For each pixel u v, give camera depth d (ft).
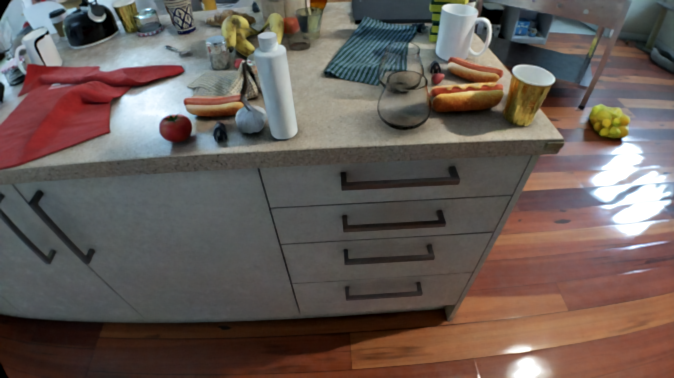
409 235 2.726
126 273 2.918
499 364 3.760
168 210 2.326
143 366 3.747
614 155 6.381
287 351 3.921
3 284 3.051
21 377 3.452
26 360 3.636
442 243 2.843
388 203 2.416
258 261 2.872
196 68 2.673
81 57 3.010
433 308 4.225
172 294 3.238
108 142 2.001
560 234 5.050
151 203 2.262
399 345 3.959
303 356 3.880
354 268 3.055
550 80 1.909
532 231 5.105
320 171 2.143
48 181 2.041
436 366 3.777
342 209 2.434
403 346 3.950
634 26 10.663
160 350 3.893
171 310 3.507
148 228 2.460
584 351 3.795
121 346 3.903
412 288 3.420
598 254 4.769
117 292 3.178
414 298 3.596
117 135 2.050
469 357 3.834
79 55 3.053
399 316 4.212
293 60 2.723
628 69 9.242
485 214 2.584
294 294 3.399
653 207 5.391
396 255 2.937
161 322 4.126
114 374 3.657
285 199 2.317
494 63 2.673
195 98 2.099
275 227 2.580
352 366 3.798
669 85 8.692
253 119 1.932
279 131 1.918
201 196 2.243
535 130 2.027
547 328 4.032
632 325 3.969
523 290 4.417
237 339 4.017
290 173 2.140
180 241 2.600
